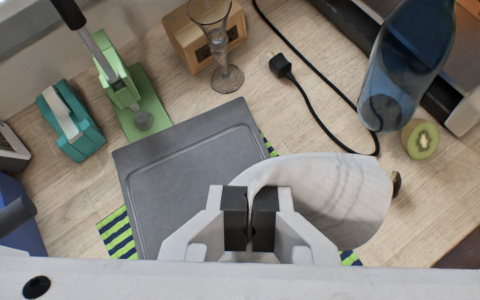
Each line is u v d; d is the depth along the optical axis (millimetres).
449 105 511
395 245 481
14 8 475
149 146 573
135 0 642
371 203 135
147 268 86
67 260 89
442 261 1157
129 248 525
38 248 519
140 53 680
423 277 84
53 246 542
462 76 461
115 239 533
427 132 497
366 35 581
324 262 98
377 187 139
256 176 134
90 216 555
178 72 650
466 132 533
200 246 103
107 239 535
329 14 630
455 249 1167
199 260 98
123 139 605
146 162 566
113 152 570
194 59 612
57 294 79
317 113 578
